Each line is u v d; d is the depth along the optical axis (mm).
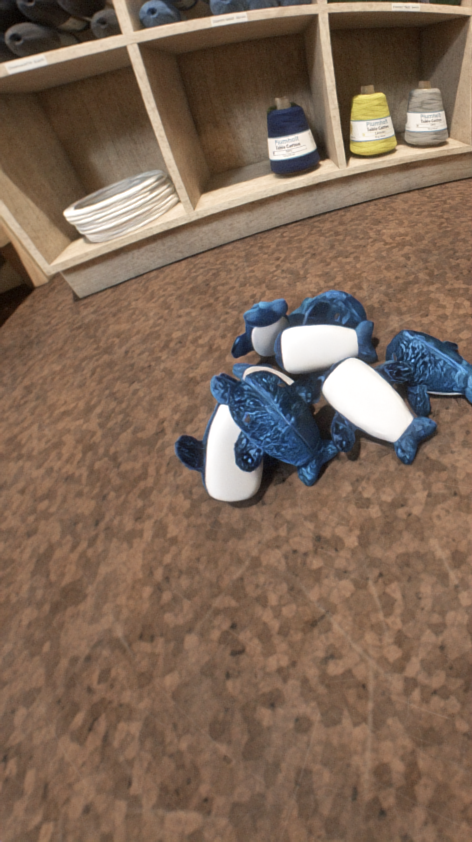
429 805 85
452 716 125
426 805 85
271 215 659
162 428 279
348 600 185
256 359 378
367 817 78
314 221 694
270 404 210
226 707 109
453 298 487
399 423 288
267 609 168
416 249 596
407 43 810
